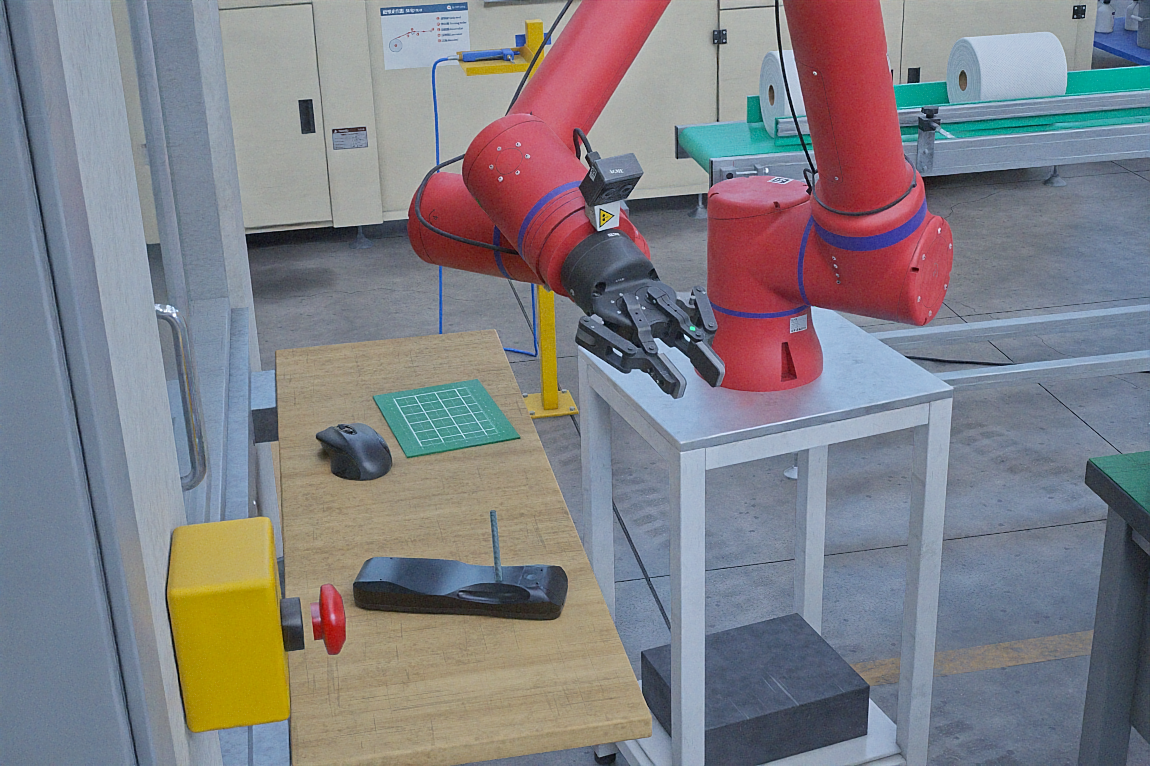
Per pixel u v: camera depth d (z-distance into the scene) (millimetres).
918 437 2366
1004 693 2975
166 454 890
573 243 1396
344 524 1597
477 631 1404
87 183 676
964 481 3781
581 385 2536
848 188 2079
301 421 1833
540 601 1408
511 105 1750
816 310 2632
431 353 2015
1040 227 5552
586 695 1308
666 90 5555
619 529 3617
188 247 2091
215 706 830
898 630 3188
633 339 1346
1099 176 6111
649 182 5677
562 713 1285
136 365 788
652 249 5465
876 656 3104
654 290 1372
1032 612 3233
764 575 3406
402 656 1370
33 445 561
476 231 1593
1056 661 3067
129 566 617
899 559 3450
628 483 3829
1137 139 3641
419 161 5486
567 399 4286
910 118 3553
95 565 587
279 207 5384
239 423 1812
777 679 2607
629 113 5562
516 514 1606
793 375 2344
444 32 5328
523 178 1427
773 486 3790
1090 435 3992
